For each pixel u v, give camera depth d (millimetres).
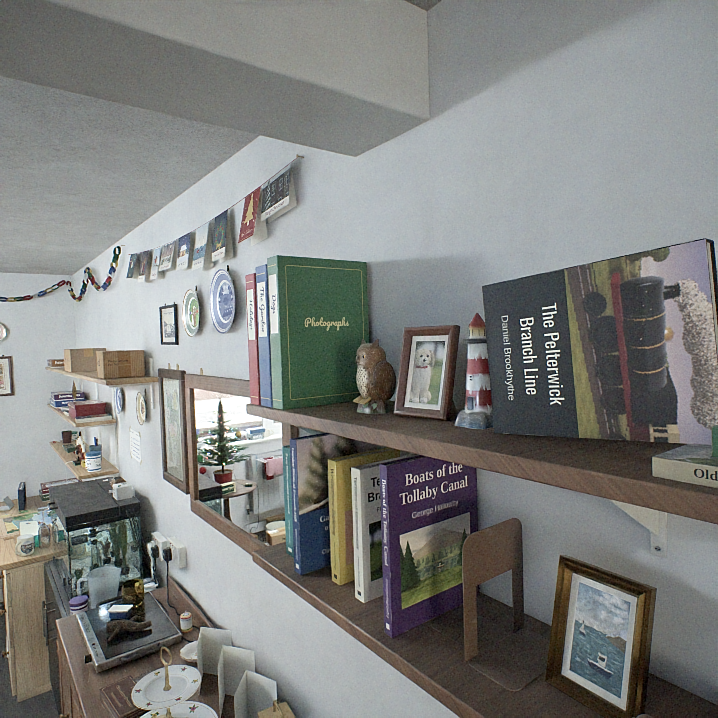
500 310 630
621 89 635
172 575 2264
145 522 2594
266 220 1397
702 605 591
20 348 3839
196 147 1473
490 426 684
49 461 3959
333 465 886
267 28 705
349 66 788
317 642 1289
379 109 843
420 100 877
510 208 772
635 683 545
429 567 771
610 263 526
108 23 595
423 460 761
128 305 2656
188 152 1510
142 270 2289
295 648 1384
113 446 3119
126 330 2716
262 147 1395
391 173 982
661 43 596
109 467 3034
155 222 2210
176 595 2114
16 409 3829
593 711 577
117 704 1456
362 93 803
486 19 790
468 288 844
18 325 3830
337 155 1119
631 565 653
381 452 941
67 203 2007
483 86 800
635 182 627
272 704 1372
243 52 685
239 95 780
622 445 556
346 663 1189
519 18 744
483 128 804
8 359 3786
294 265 933
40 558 2747
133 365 2295
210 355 1774
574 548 715
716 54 554
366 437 719
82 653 1762
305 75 742
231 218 1579
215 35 662
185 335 1971
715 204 561
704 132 566
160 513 2368
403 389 807
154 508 2446
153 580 2353
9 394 3788
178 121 1297
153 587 2286
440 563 784
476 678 638
